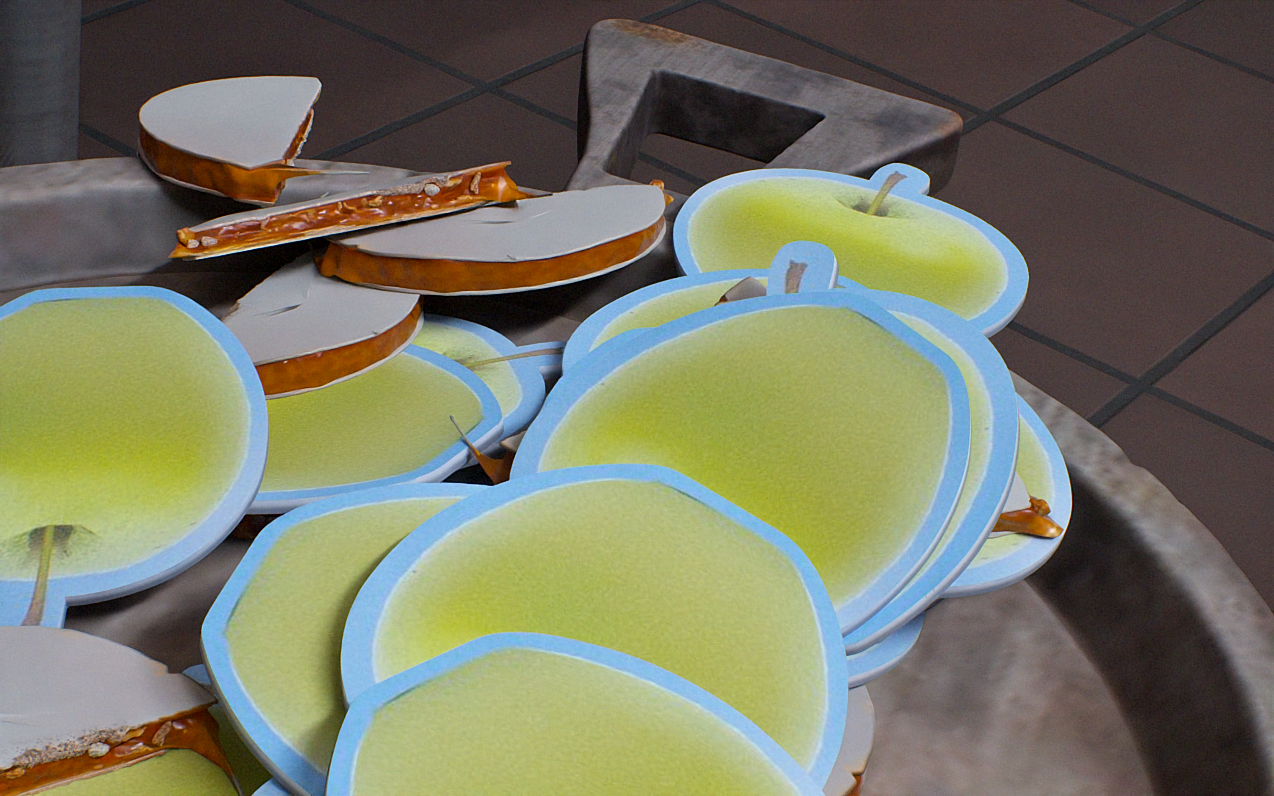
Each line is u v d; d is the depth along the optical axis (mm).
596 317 588
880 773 499
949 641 540
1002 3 1233
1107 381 932
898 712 517
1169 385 936
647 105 735
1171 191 1077
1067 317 970
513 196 620
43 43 840
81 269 624
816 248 536
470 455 535
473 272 587
